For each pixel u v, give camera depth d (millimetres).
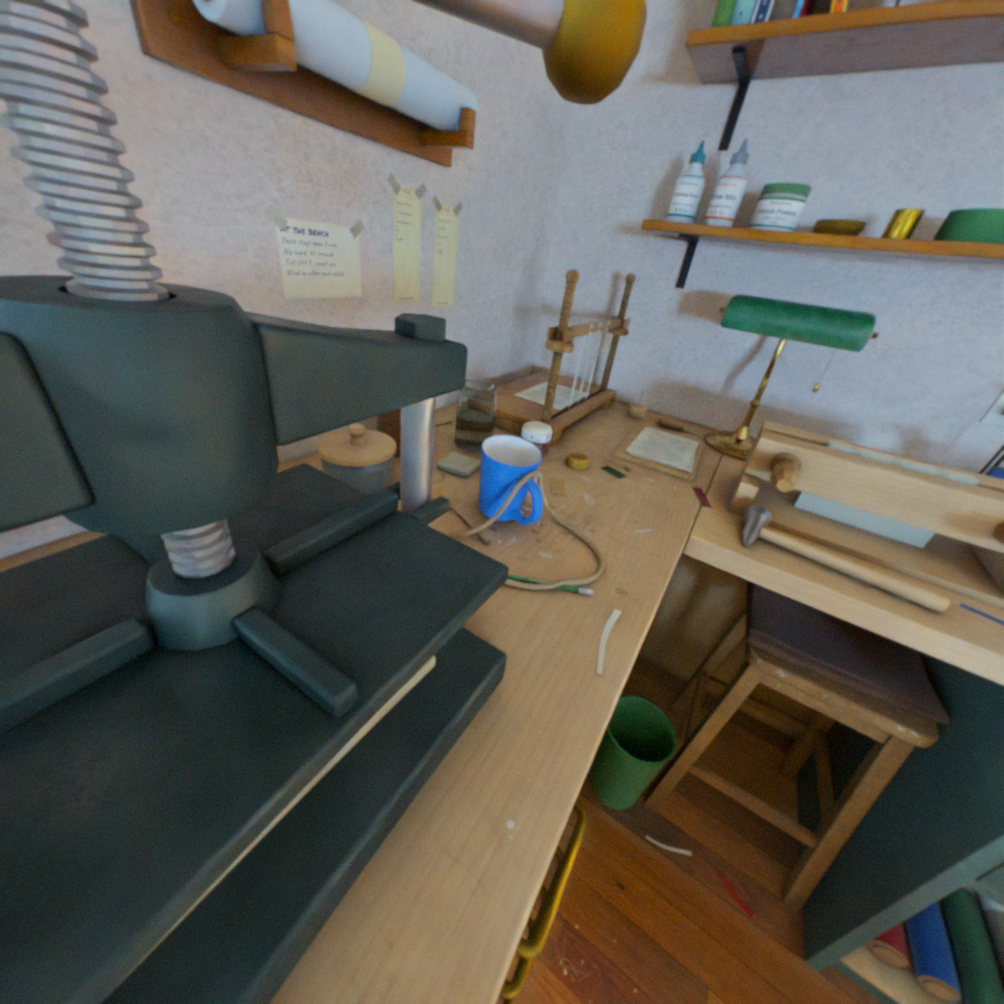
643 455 920
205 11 426
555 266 1254
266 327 204
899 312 918
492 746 367
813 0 788
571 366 1344
